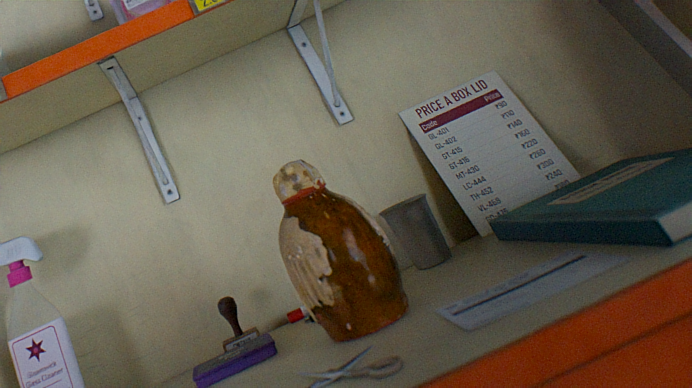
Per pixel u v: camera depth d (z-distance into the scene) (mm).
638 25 864
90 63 735
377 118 940
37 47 1053
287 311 861
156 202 936
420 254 800
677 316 423
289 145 942
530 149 875
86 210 945
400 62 967
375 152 923
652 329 422
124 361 864
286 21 974
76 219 942
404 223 811
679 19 937
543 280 536
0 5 1091
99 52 736
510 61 946
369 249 641
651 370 423
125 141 976
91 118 996
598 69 926
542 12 967
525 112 902
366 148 926
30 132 942
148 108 990
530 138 882
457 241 866
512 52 951
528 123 893
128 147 972
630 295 430
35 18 1073
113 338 876
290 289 870
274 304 866
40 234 941
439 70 955
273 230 901
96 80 841
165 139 969
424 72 956
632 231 515
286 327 828
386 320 615
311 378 560
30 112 848
